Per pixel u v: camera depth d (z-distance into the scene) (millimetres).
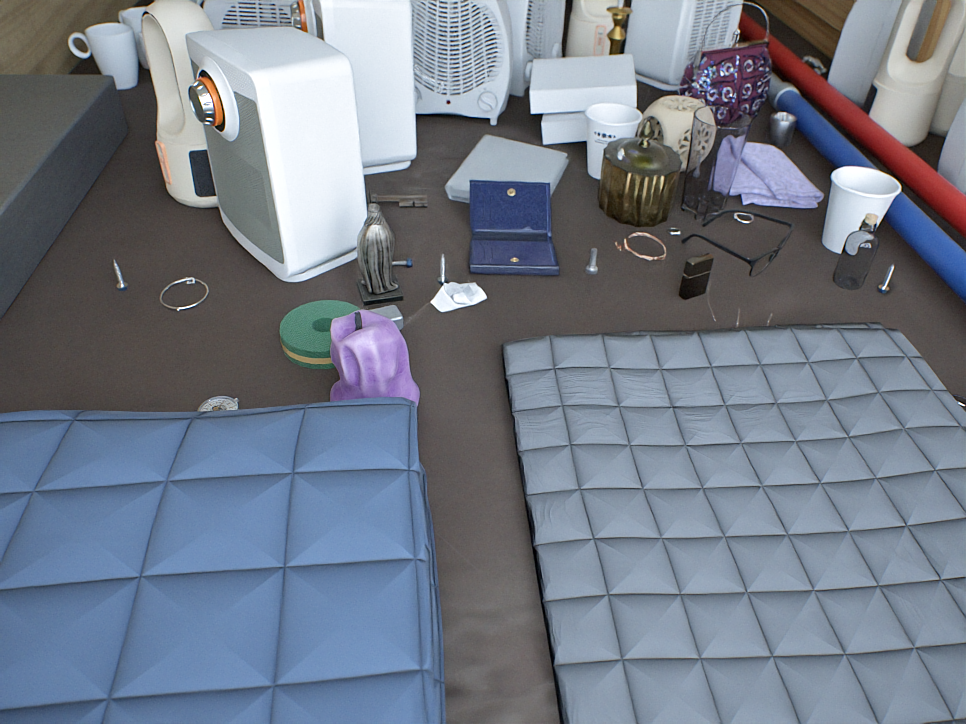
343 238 1005
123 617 495
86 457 594
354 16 1092
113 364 863
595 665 584
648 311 978
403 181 1234
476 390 850
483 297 980
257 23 1317
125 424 628
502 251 1059
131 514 555
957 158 1215
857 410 810
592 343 866
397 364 765
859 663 592
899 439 772
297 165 904
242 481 580
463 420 812
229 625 493
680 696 564
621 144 1153
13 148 1050
